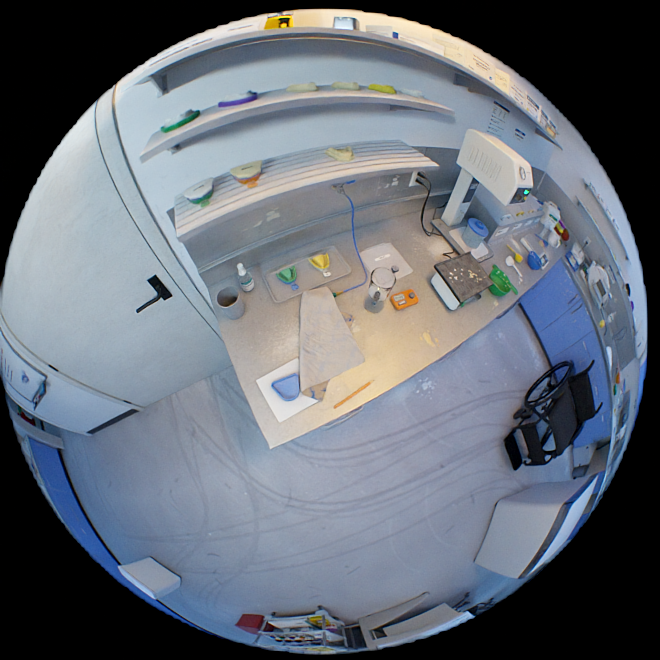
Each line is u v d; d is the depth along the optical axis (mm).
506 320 1901
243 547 1177
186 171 488
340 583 1045
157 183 461
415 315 883
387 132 638
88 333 687
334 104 479
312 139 586
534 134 623
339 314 876
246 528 1255
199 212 486
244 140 496
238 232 793
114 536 863
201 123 263
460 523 1229
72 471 1082
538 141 693
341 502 1370
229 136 461
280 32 87
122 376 1080
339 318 870
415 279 944
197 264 813
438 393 1661
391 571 1083
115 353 905
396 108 517
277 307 886
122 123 201
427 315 884
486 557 860
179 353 1239
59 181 148
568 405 1011
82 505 879
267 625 564
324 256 957
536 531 532
